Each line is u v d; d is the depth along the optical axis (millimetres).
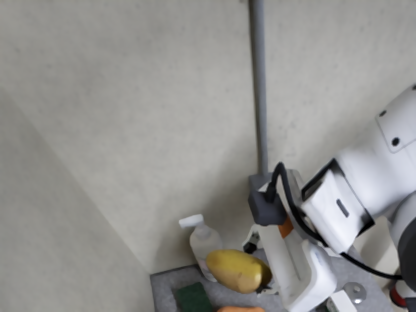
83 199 419
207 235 534
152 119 385
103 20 290
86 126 363
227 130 437
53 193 338
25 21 271
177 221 555
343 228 243
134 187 459
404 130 219
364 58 423
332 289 315
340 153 260
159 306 610
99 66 319
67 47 296
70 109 342
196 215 506
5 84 302
